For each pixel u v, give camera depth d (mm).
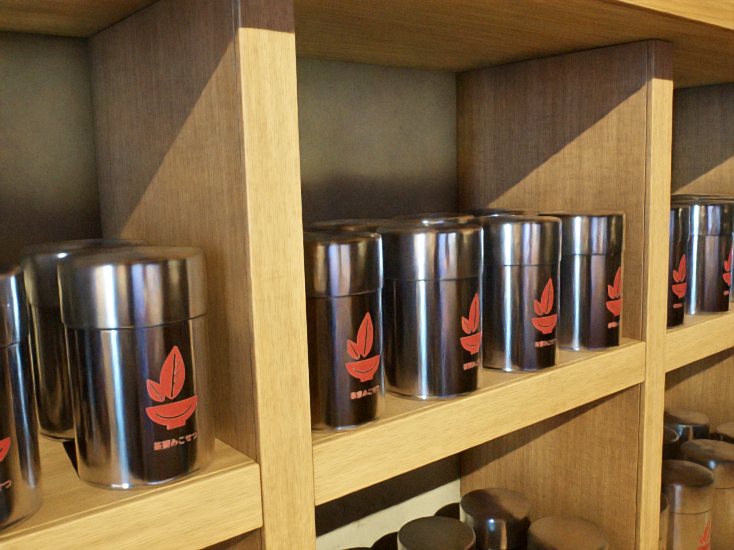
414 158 669
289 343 348
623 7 429
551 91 609
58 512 298
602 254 526
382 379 402
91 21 424
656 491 596
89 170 482
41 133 461
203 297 334
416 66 647
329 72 600
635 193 558
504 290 479
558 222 484
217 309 364
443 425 424
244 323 343
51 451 366
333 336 375
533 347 483
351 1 397
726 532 746
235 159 332
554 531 603
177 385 321
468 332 433
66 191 474
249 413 349
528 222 471
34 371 383
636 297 568
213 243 359
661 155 552
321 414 381
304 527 364
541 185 628
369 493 671
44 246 378
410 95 659
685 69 708
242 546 372
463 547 584
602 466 610
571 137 598
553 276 485
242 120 323
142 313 307
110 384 310
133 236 444
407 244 421
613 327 538
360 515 666
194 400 329
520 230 470
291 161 339
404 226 443
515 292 477
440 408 421
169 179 392
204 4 340
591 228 521
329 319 374
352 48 546
